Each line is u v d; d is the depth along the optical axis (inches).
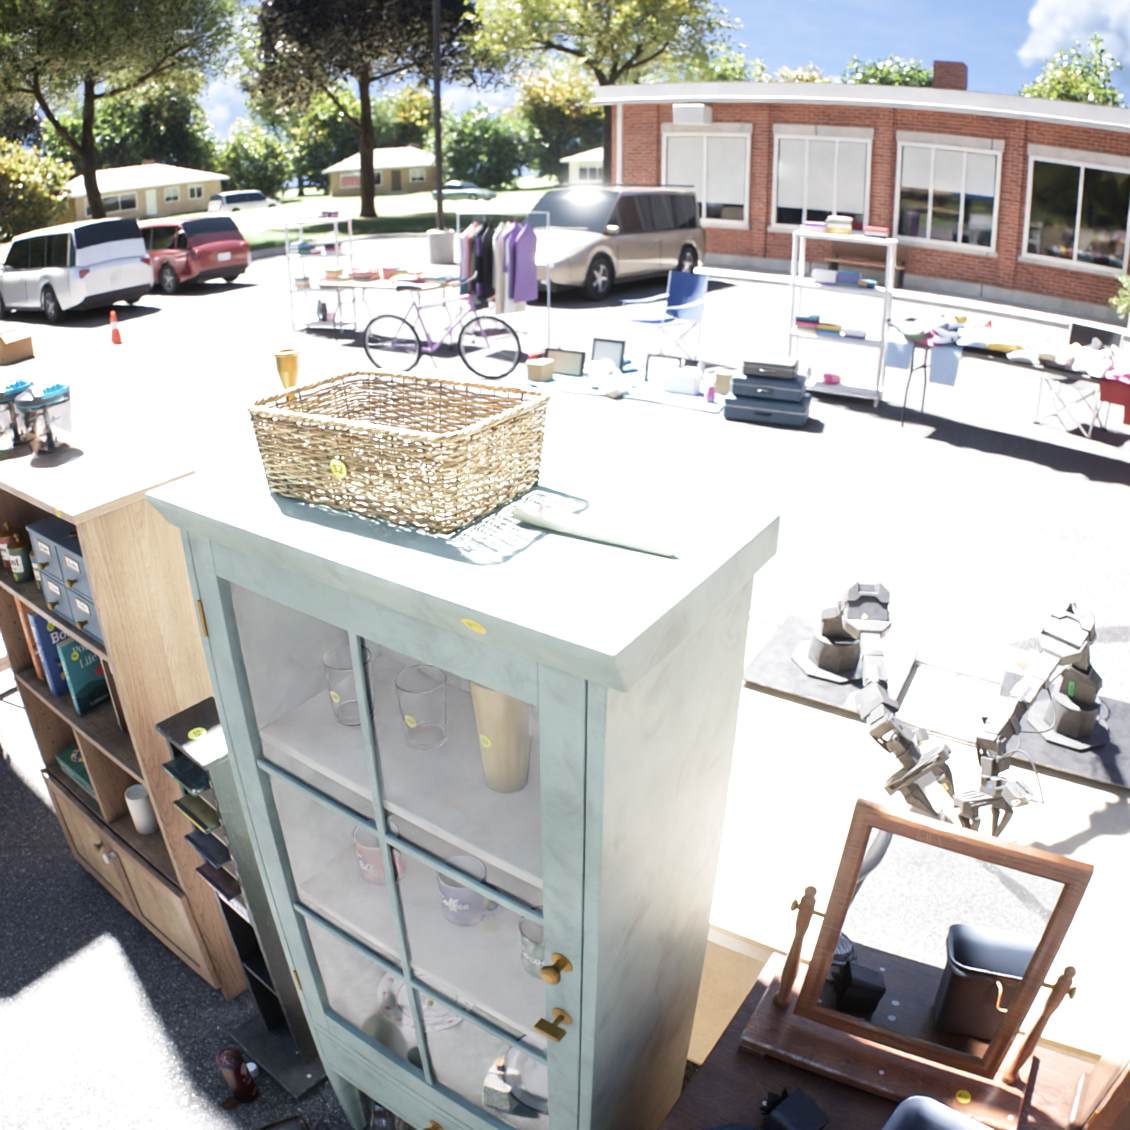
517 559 34.11
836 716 78.11
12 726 123.19
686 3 961.74
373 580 33.13
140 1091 68.67
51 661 78.27
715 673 38.92
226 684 46.01
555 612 30.13
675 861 41.10
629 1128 49.63
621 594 31.33
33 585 74.59
